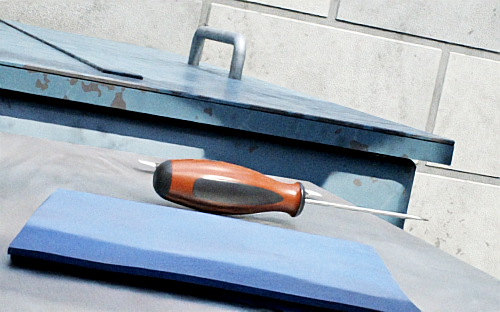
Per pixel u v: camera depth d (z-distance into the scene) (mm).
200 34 1444
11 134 798
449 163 948
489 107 2078
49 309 374
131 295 414
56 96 860
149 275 425
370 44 2003
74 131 879
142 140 893
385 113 2027
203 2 1922
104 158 768
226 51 1940
